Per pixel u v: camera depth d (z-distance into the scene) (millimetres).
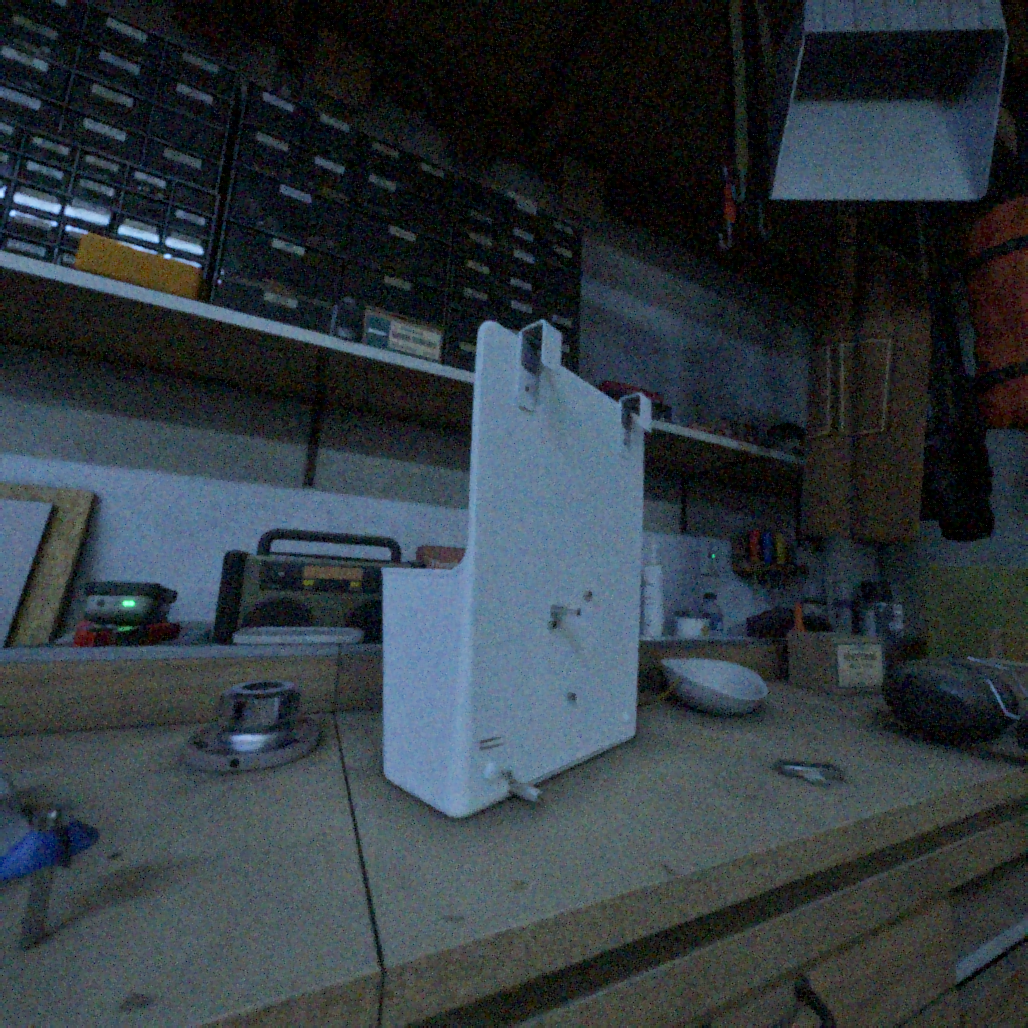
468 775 285
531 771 328
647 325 1319
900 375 813
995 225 771
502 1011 252
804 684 751
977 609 789
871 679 736
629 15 928
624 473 466
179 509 777
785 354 1600
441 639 306
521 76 1050
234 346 678
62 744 369
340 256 795
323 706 485
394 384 784
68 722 397
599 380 1216
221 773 331
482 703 297
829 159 711
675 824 292
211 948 179
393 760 324
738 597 1353
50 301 583
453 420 948
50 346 708
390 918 200
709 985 300
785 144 719
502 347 334
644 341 1306
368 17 953
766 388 1530
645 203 1283
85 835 188
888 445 804
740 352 1492
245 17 891
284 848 246
